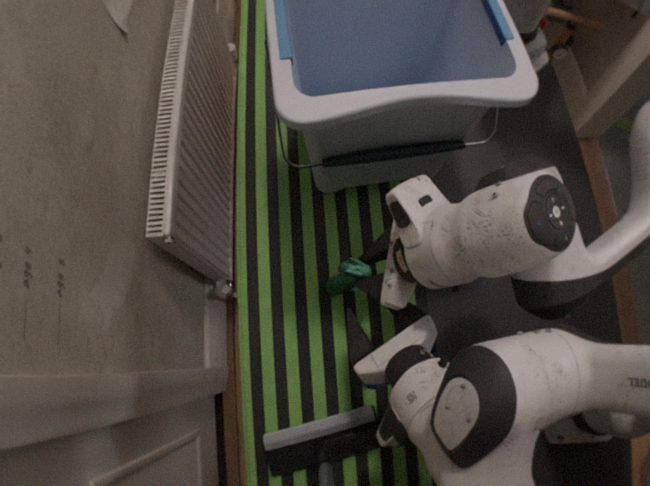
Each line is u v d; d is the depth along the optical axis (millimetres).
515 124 783
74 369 555
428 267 418
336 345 676
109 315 686
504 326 675
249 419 646
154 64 935
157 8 939
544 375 298
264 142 784
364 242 723
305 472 619
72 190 590
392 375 454
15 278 442
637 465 843
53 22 514
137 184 839
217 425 1350
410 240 432
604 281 383
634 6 460
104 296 674
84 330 598
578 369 316
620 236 385
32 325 468
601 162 1575
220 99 1290
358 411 619
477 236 350
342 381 659
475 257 360
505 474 289
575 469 595
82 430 532
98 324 644
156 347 879
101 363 638
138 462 748
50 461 484
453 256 387
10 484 390
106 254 693
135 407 714
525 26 664
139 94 852
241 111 806
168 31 1025
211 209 1155
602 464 593
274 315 693
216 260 1177
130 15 787
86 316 609
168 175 842
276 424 643
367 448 616
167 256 993
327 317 689
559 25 1559
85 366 587
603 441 605
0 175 420
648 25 999
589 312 673
